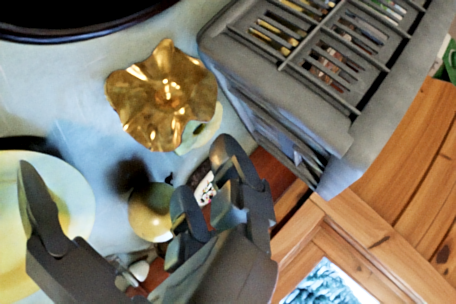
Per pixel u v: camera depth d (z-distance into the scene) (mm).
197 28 223
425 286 411
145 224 284
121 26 56
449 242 435
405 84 165
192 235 188
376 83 178
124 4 69
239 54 201
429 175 484
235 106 324
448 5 165
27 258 85
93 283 92
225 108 360
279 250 507
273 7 212
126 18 56
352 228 484
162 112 201
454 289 385
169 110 204
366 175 520
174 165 358
